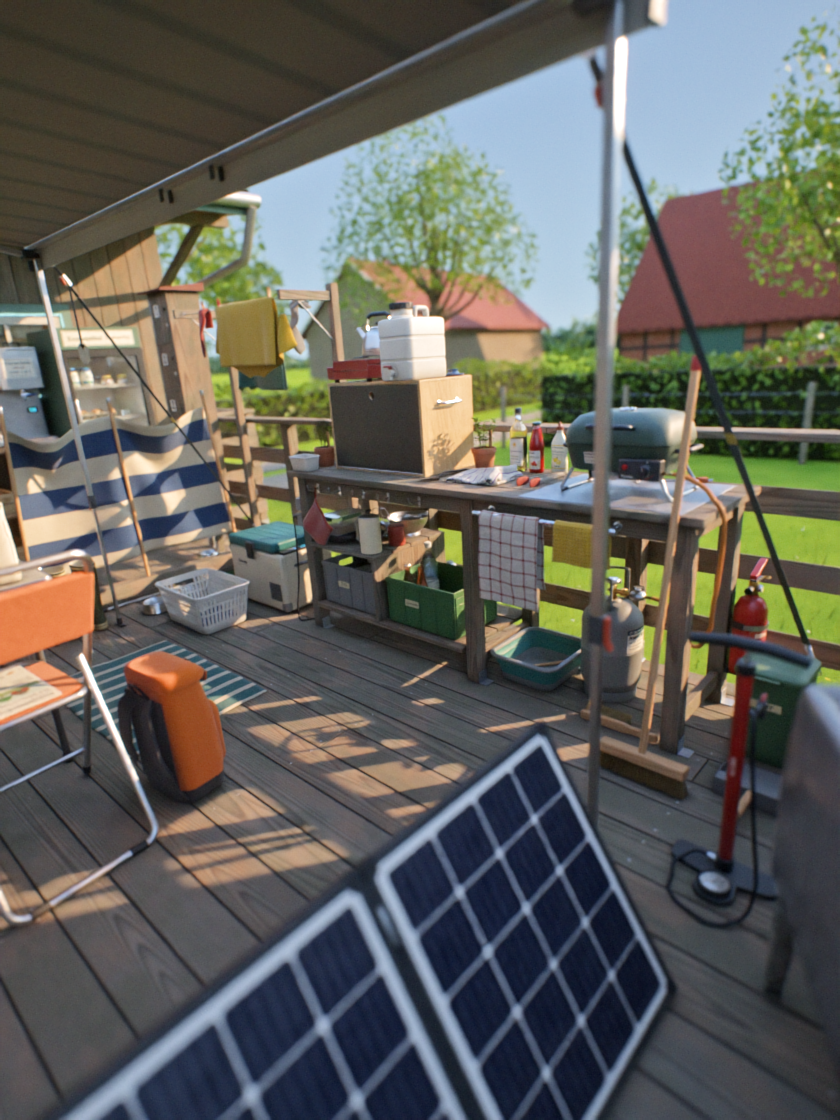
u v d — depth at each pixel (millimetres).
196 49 1302
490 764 1261
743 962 1408
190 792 2018
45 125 1652
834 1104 1140
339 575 3151
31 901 1701
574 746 2210
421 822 1120
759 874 1618
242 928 1577
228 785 2124
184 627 3466
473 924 1112
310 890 1678
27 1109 1214
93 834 1936
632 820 1850
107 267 5161
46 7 1155
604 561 1383
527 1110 1048
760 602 2215
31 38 1251
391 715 2476
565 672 2605
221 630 3392
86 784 2177
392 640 3137
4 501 4431
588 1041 1168
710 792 1943
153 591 3992
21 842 1922
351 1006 941
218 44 1285
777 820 1212
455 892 1114
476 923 1116
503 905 1163
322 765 2197
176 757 1975
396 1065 949
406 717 2456
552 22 1175
